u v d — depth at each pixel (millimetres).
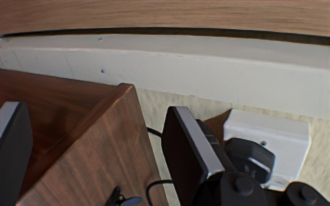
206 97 258
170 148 88
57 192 196
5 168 57
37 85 342
